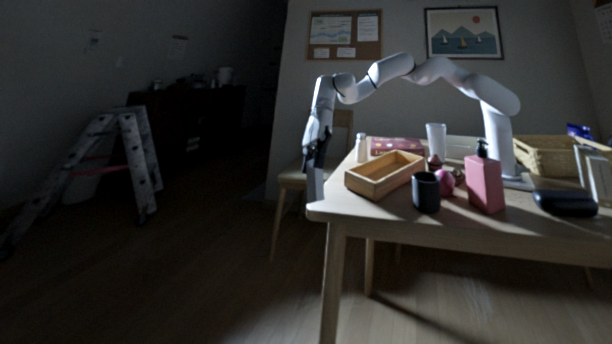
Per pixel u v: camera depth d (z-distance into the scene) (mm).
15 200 1762
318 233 1601
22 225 1393
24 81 1835
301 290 1182
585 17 1753
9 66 1769
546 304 1110
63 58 2048
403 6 2173
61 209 1810
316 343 948
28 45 1863
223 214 1796
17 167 1780
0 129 1715
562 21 1898
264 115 4528
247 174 2482
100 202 1918
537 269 1310
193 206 1892
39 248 1414
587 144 1104
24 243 1450
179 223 1681
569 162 894
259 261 1359
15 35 1803
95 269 1279
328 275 667
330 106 816
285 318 1045
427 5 2135
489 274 1280
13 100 1779
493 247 634
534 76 1822
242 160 2857
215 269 1299
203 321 1026
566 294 1159
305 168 699
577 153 833
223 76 3437
